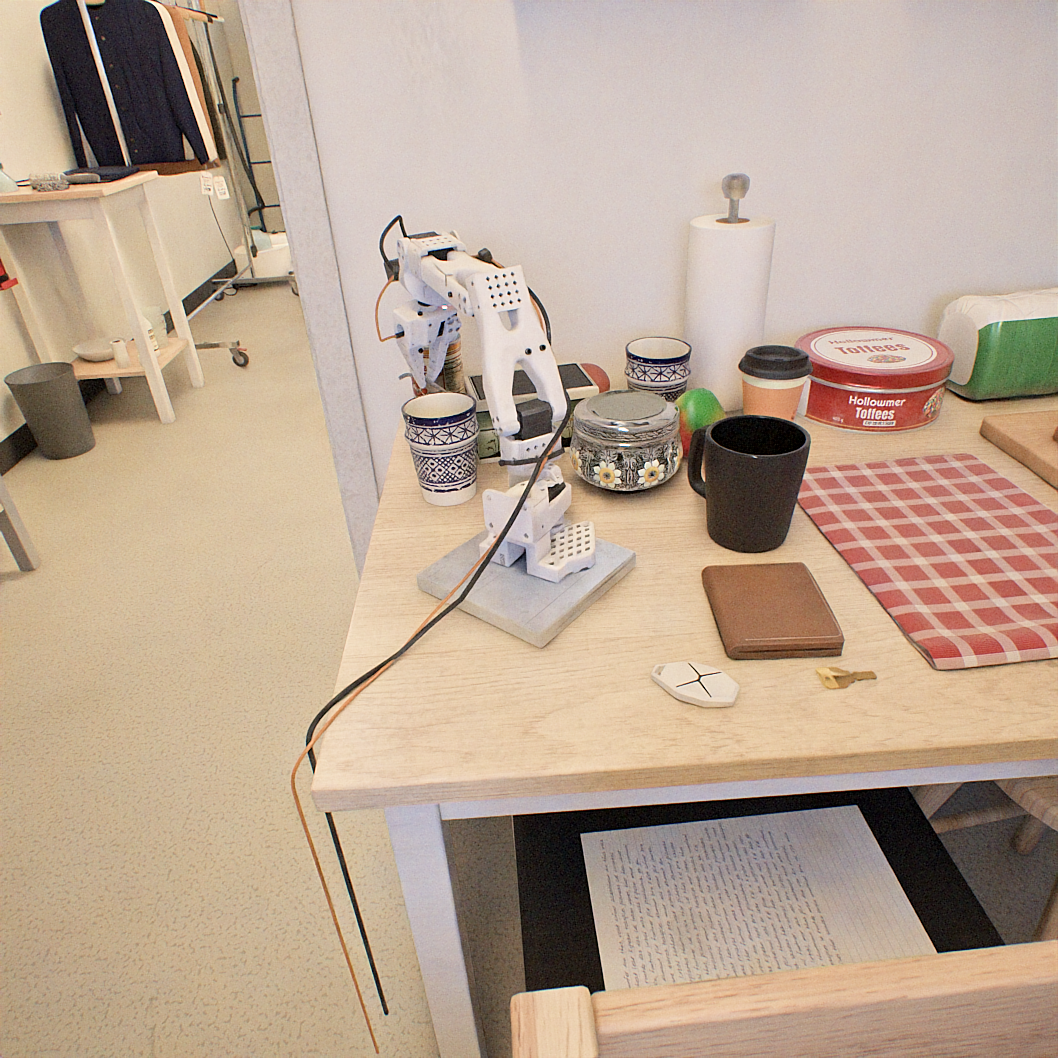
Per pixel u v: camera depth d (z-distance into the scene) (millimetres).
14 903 1266
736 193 876
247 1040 1067
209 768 1492
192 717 1613
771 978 309
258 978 1140
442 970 702
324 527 2257
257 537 2228
